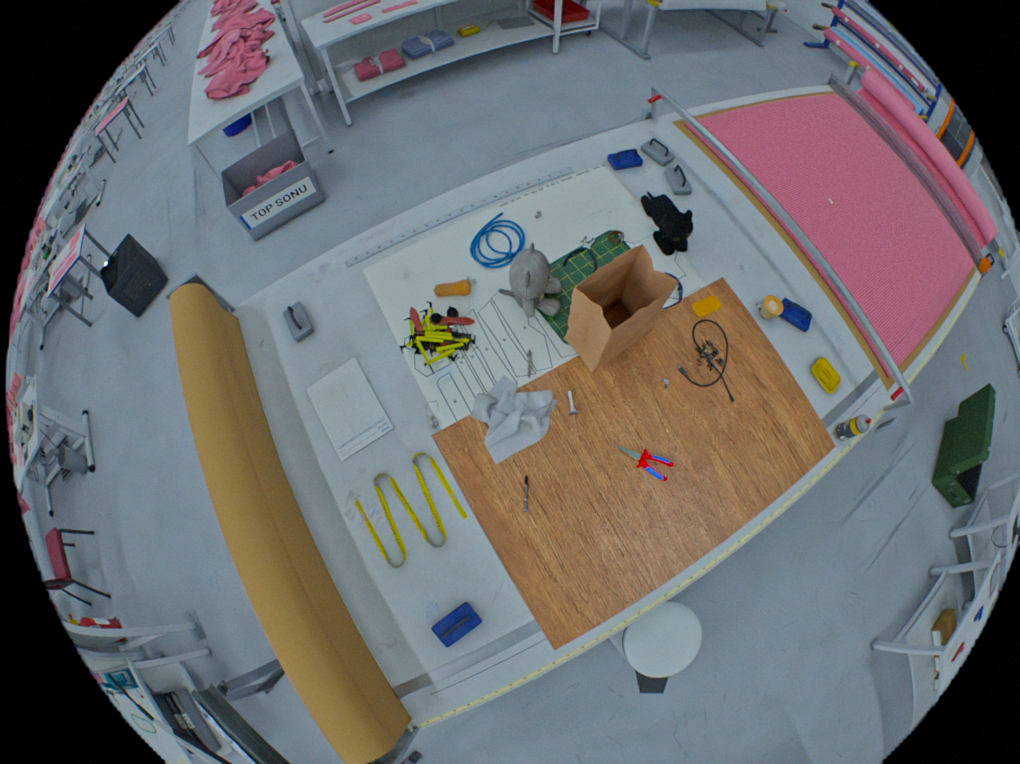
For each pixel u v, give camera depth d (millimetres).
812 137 1935
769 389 1492
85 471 2188
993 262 1551
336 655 1016
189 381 1164
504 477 1407
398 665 1221
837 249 1688
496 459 1423
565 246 1665
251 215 2514
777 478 1395
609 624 1265
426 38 2948
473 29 3070
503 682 1209
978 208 1616
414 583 1305
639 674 1509
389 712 1064
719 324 1568
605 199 1739
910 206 1827
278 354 1537
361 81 2910
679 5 2834
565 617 1273
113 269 2246
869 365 1524
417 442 1441
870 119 2091
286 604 995
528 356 1518
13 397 1345
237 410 1244
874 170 1894
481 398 1463
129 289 2347
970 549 1813
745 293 1611
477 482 1402
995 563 1230
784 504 1367
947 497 2119
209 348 1241
